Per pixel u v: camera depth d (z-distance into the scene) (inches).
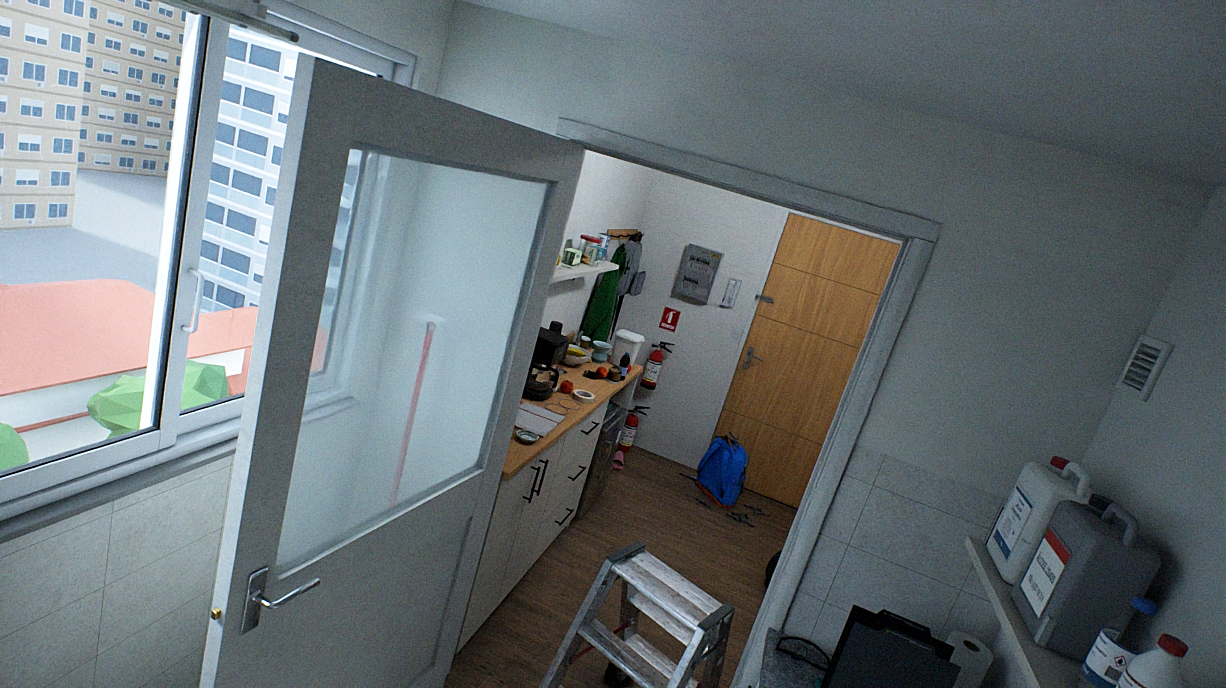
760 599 145.70
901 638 63.67
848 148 69.82
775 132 71.70
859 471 74.54
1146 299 64.12
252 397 47.45
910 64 51.02
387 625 76.20
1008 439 69.56
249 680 56.77
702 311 195.57
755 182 72.57
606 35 74.88
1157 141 52.26
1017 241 66.57
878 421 73.12
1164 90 40.60
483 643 110.26
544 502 121.57
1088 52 38.08
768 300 187.56
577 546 145.43
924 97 60.22
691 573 147.88
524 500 108.94
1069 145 62.34
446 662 94.09
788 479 195.65
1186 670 44.67
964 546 72.47
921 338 70.55
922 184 68.29
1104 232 64.29
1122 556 48.15
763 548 168.06
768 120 71.73
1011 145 65.46
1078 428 67.50
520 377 83.71
